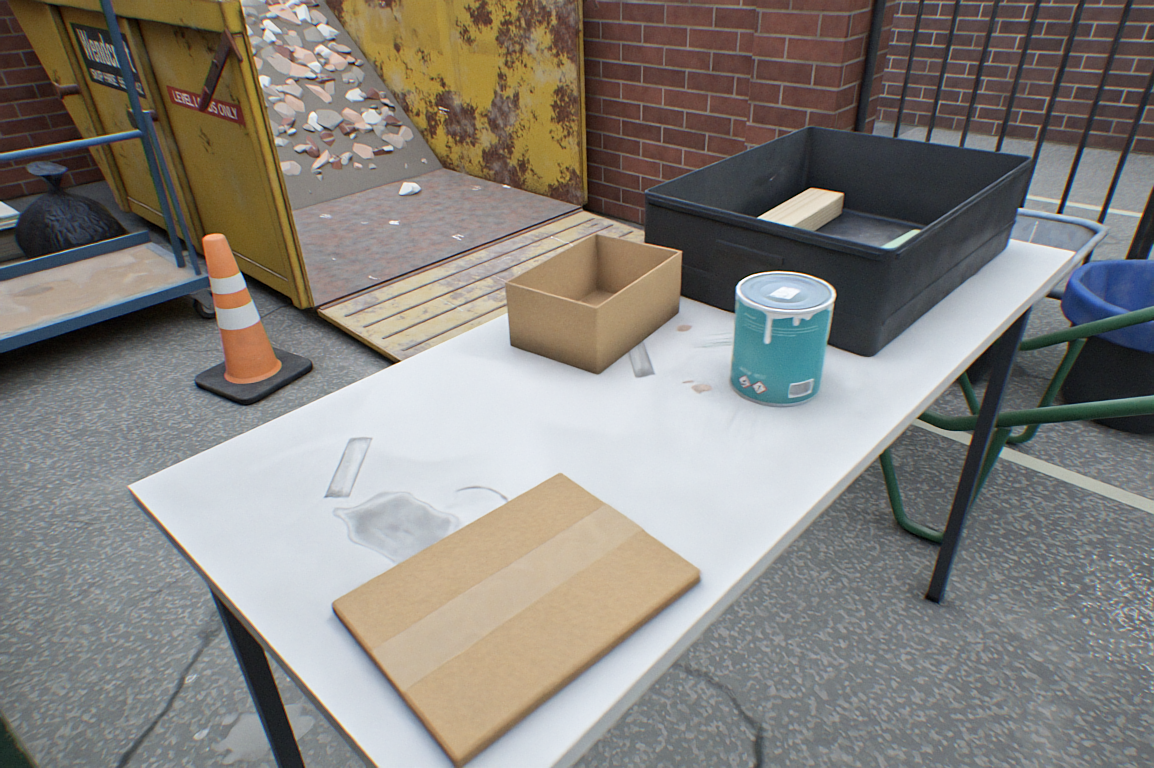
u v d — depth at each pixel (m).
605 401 0.867
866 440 0.788
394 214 3.451
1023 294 1.062
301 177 3.628
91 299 2.552
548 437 0.811
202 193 2.908
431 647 0.565
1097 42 4.034
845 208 1.355
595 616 0.585
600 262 1.091
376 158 3.879
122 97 3.076
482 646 0.564
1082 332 1.754
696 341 0.981
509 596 0.604
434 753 0.510
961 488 1.410
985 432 1.335
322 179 3.675
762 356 0.821
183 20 2.323
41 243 2.979
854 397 0.857
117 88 3.070
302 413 0.867
